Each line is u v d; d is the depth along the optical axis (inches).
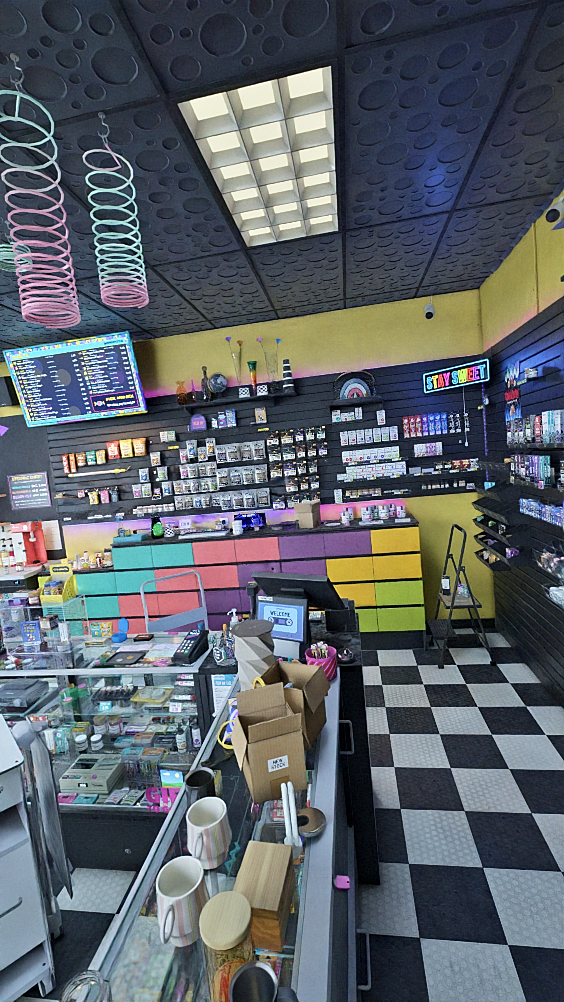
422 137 75.64
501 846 77.63
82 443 183.65
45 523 191.00
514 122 74.16
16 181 76.48
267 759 43.24
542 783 90.56
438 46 58.28
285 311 159.17
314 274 128.70
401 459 160.49
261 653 60.37
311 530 153.67
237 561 159.29
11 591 170.65
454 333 157.35
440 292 155.51
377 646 157.51
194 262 113.09
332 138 73.54
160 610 166.22
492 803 86.88
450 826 82.68
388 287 145.47
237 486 175.26
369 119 70.00
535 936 63.29
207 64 57.54
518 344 123.13
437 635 141.41
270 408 169.79
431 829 82.45
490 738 105.57
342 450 167.27
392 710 120.66
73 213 87.41
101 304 134.34
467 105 69.19
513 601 144.49
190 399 174.35
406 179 87.22
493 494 135.02
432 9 53.23
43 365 164.12
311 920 32.01
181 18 51.29
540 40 58.91
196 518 180.26
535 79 65.37
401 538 149.25
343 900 53.70
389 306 159.76
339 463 167.98
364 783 71.40
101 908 73.79
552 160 85.56
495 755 99.81
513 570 142.07
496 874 72.78
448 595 148.79
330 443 167.68
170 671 74.39
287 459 168.29
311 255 116.54
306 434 166.76
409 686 131.72
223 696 73.57
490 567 145.12
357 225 102.97
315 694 51.13
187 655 74.98
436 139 76.35
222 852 36.75
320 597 77.10
